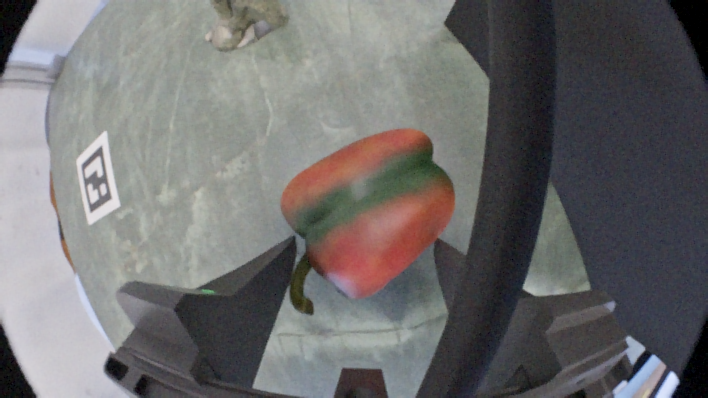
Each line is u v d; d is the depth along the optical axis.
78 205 0.186
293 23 0.156
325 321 0.183
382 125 0.163
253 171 0.171
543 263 0.170
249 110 0.165
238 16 0.128
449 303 0.100
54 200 0.352
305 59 0.159
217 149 0.170
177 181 0.175
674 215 0.052
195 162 0.172
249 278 0.082
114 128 0.172
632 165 0.075
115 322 0.204
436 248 0.119
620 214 0.099
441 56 0.155
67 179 0.183
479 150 0.162
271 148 0.168
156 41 0.160
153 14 0.156
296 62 0.160
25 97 0.113
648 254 0.080
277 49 0.159
